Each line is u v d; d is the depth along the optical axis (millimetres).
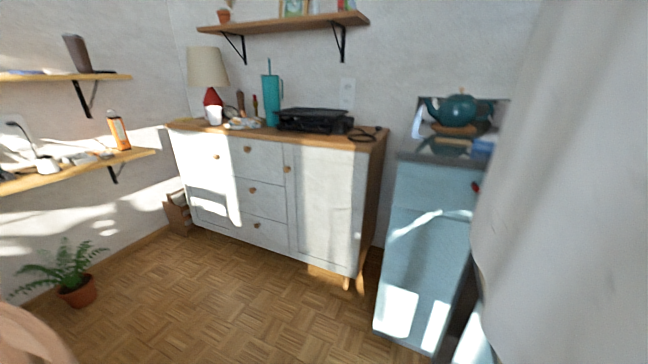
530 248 245
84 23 1229
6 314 306
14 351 360
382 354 1046
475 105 863
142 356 1041
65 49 1185
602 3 225
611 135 176
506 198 358
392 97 1208
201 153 1372
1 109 1043
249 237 1477
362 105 1286
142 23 1461
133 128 1523
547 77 295
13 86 1061
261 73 1470
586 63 233
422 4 1016
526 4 889
